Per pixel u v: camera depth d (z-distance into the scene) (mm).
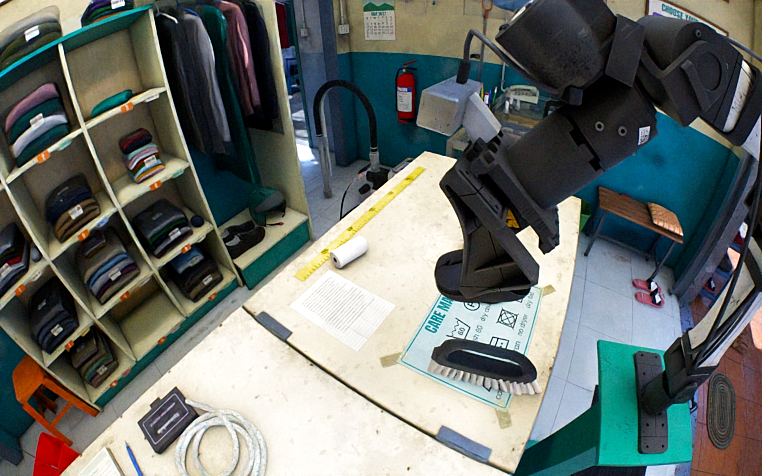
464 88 195
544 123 176
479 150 196
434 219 802
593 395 1104
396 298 611
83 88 940
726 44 57
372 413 432
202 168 1749
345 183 2759
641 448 253
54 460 701
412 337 537
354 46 2382
